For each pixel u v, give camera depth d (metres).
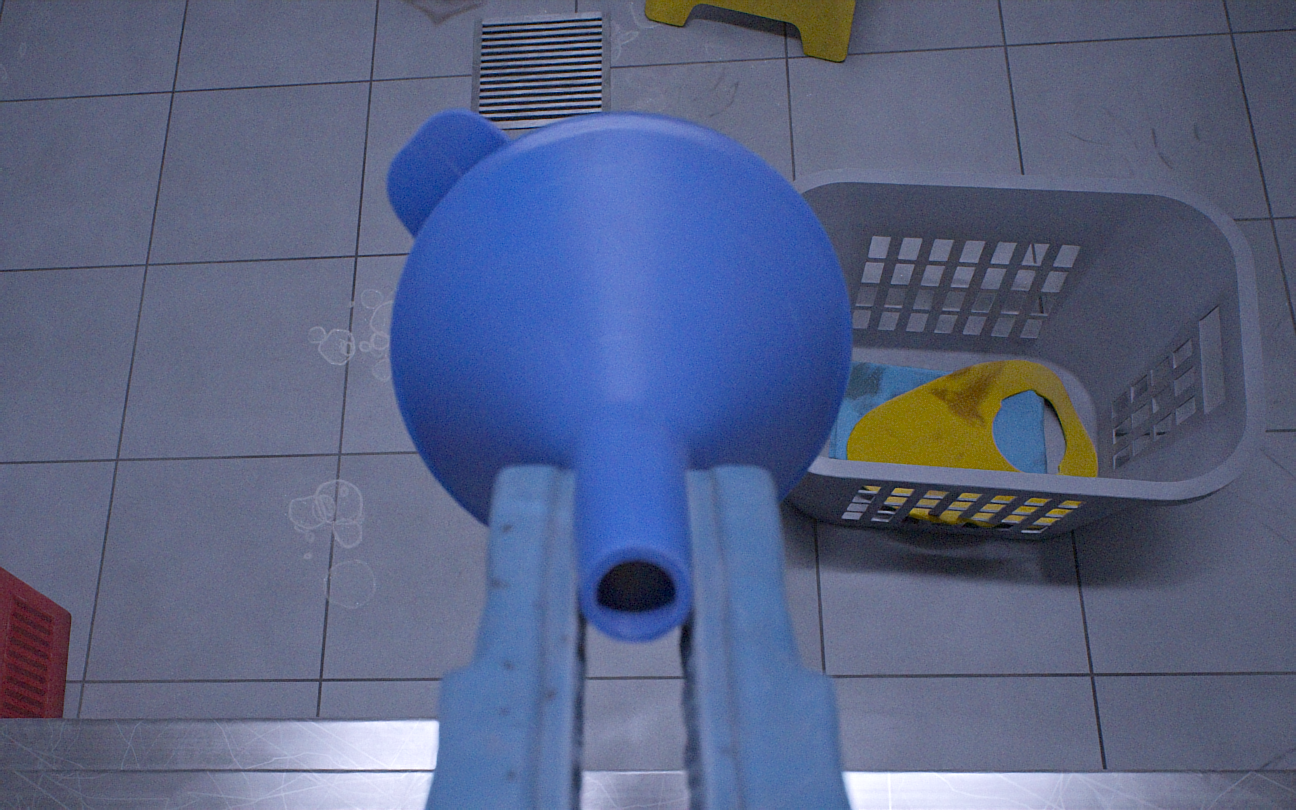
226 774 0.373
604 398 0.146
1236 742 1.208
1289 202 1.407
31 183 1.594
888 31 1.545
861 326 1.363
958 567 1.297
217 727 0.430
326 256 1.510
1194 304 1.153
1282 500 1.288
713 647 0.116
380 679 1.316
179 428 1.447
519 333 0.159
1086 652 1.253
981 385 1.327
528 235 0.164
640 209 0.162
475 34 1.603
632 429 0.138
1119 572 1.278
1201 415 1.116
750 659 0.113
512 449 0.162
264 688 1.326
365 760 0.421
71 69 1.655
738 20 1.574
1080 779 0.348
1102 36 1.511
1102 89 1.484
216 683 1.333
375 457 1.409
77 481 1.436
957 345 1.367
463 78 1.585
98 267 1.538
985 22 1.535
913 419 1.329
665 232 0.161
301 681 1.324
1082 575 1.281
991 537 1.305
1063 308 1.286
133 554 1.396
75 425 1.462
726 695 0.111
